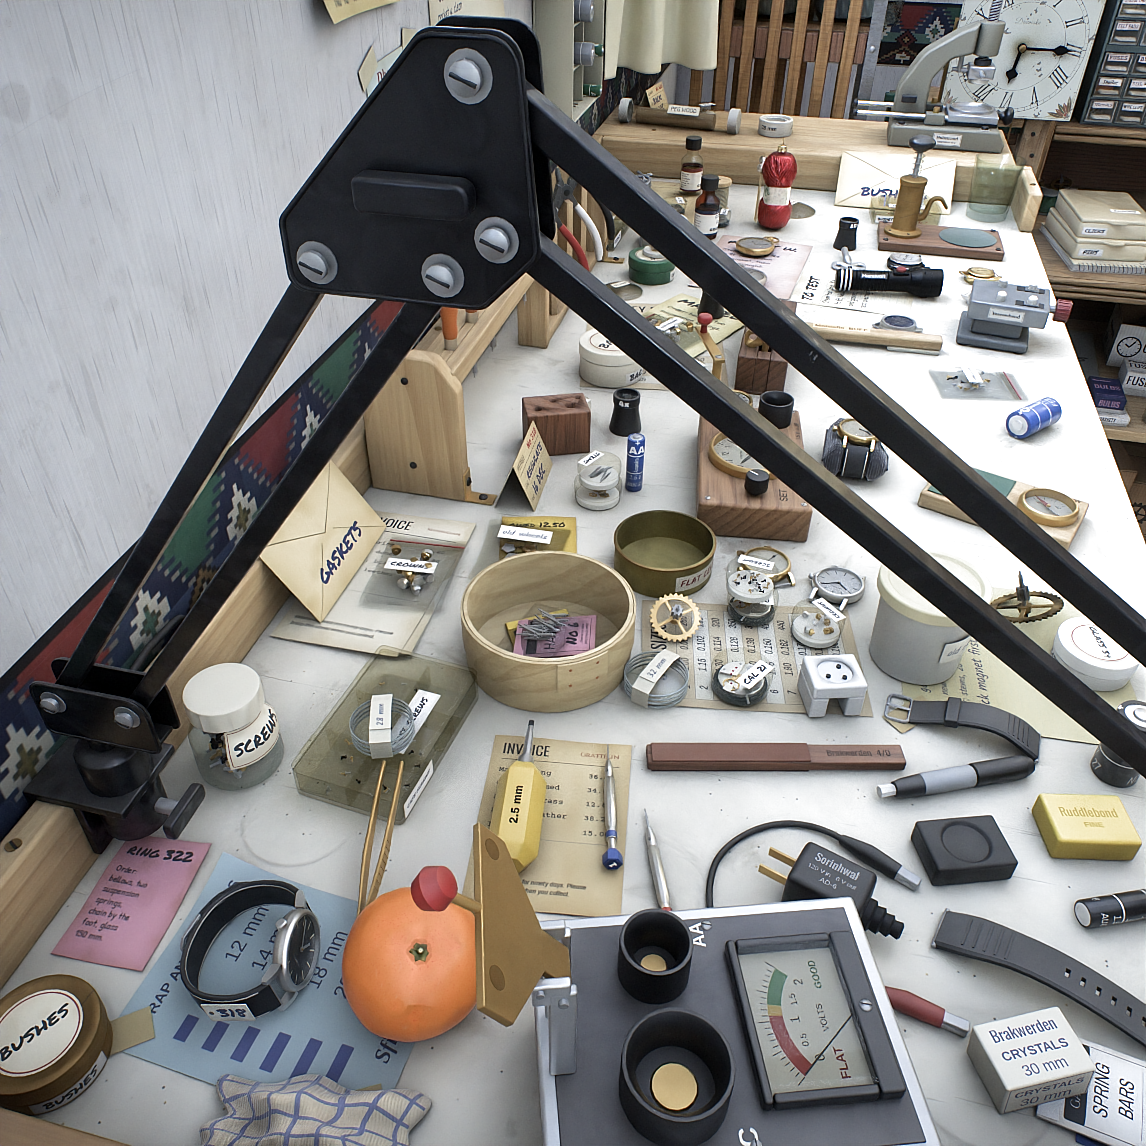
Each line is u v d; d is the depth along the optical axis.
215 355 0.627
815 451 0.881
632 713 0.627
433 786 0.580
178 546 0.619
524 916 0.340
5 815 0.505
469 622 0.626
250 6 0.606
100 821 0.525
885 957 0.496
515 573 0.688
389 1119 0.422
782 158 1.278
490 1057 0.455
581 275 0.286
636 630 0.690
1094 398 1.992
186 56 0.553
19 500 0.481
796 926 0.421
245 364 0.330
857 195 1.411
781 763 0.585
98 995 0.457
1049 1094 0.432
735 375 0.997
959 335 1.049
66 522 0.516
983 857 0.527
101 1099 0.439
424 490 0.816
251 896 0.505
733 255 1.259
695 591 0.722
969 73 1.420
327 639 0.676
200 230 0.591
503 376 0.991
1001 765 0.578
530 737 0.589
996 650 0.328
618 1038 0.382
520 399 0.954
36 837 0.488
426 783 0.576
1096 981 0.471
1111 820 0.543
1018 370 1.010
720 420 0.301
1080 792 0.580
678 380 0.296
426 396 0.759
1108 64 1.986
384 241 0.287
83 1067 0.433
